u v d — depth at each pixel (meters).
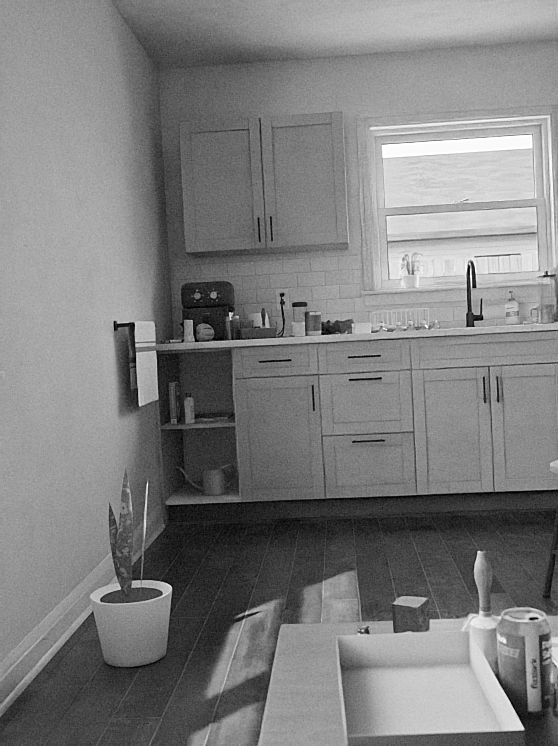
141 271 4.246
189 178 4.614
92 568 3.184
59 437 2.885
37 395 2.695
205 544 3.970
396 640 1.273
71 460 3.001
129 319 3.949
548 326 4.219
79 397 3.130
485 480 4.300
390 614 2.863
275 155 4.586
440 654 1.272
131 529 2.604
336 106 4.870
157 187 4.746
